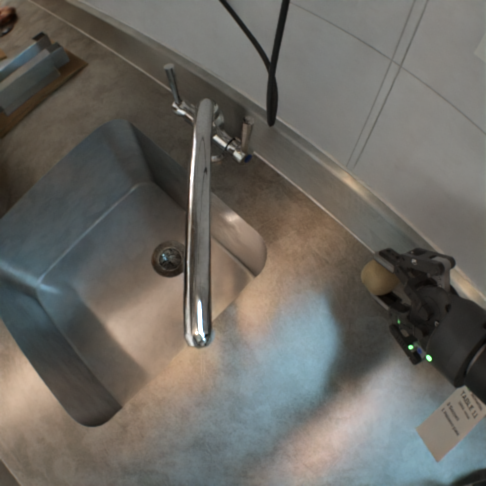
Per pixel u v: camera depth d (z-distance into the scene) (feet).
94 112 2.087
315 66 1.207
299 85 1.361
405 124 1.095
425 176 1.199
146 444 1.480
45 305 2.517
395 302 1.305
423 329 1.093
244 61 1.490
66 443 1.465
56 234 2.428
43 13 2.574
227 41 1.452
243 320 1.672
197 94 1.918
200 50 1.660
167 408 1.540
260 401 1.550
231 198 1.871
